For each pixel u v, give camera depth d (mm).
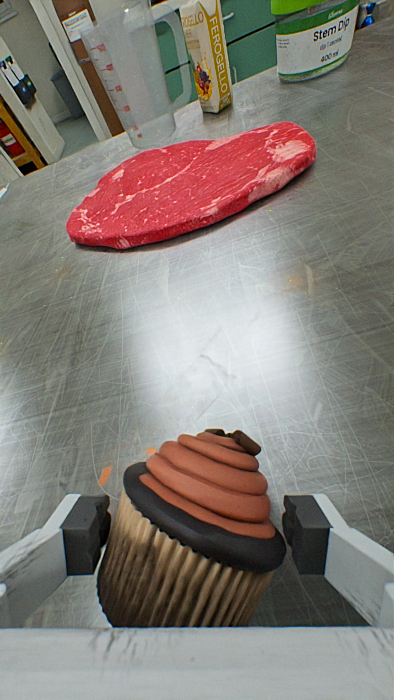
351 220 197
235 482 82
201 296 200
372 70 310
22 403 195
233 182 238
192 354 175
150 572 72
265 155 244
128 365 185
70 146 3545
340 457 122
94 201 299
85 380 189
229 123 347
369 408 129
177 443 98
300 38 315
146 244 252
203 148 289
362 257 176
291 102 327
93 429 167
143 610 69
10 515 153
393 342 142
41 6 1365
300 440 130
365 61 328
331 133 265
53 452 166
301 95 329
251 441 98
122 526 83
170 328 192
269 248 206
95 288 243
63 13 1253
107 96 1504
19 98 2852
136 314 210
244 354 164
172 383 168
